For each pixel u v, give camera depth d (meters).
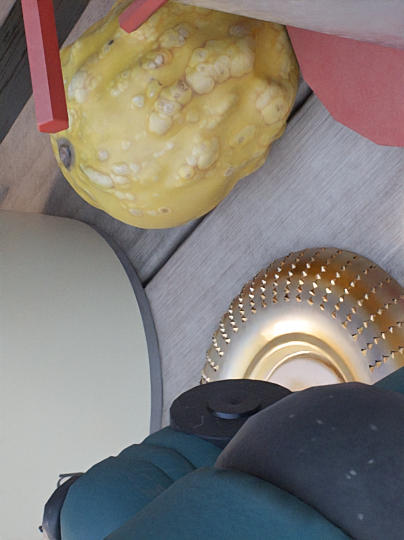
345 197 0.327
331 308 0.315
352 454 0.078
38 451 0.365
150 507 0.079
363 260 0.318
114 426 0.382
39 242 0.396
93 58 0.316
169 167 0.315
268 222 0.354
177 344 0.391
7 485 0.360
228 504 0.075
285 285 0.331
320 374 0.325
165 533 0.074
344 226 0.327
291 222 0.346
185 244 0.389
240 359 0.348
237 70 0.311
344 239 0.327
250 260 0.361
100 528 0.111
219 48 0.309
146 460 0.118
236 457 0.082
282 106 0.321
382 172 0.316
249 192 0.363
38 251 0.391
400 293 0.306
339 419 0.080
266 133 0.323
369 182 0.320
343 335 0.311
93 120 0.315
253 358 0.345
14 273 0.376
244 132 0.318
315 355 0.329
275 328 0.336
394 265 0.311
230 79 0.312
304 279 0.326
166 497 0.079
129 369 0.388
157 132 0.310
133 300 0.400
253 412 0.124
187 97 0.308
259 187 0.359
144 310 0.408
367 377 0.303
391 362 0.297
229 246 0.370
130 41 0.314
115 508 0.112
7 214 0.410
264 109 0.318
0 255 0.379
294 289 0.328
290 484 0.078
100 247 0.413
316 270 0.324
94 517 0.112
